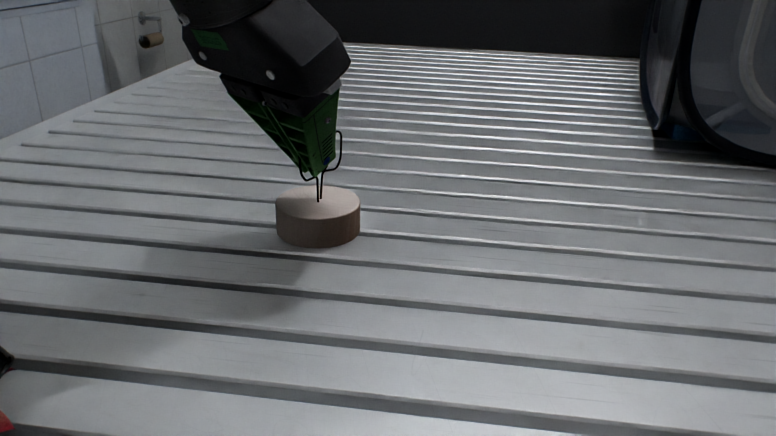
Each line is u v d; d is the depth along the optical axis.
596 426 0.266
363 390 0.277
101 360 0.290
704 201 0.502
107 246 0.395
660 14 0.773
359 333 0.317
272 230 0.425
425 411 0.275
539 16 1.139
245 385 0.282
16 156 0.544
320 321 0.326
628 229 0.450
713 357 0.309
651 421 0.266
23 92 1.341
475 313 0.348
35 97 1.380
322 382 0.281
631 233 0.440
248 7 0.294
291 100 0.327
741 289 0.373
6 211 0.439
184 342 0.305
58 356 0.292
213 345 0.304
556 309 0.345
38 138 0.593
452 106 0.768
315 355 0.299
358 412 0.264
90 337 0.307
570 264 0.394
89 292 0.344
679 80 0.571
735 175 0.563
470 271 0.385
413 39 1.186
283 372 0.287
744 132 0.577
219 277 0.364
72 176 0.505
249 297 0.345
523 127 0.687
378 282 0.365
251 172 0.527
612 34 1.137
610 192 0.513
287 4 0.302
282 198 0.421
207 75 0.882
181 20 0.299
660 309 0.349
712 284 0.377
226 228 0.425
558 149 0.617
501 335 0.320
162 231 0.418
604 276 0.381
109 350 0.298
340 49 0.310
